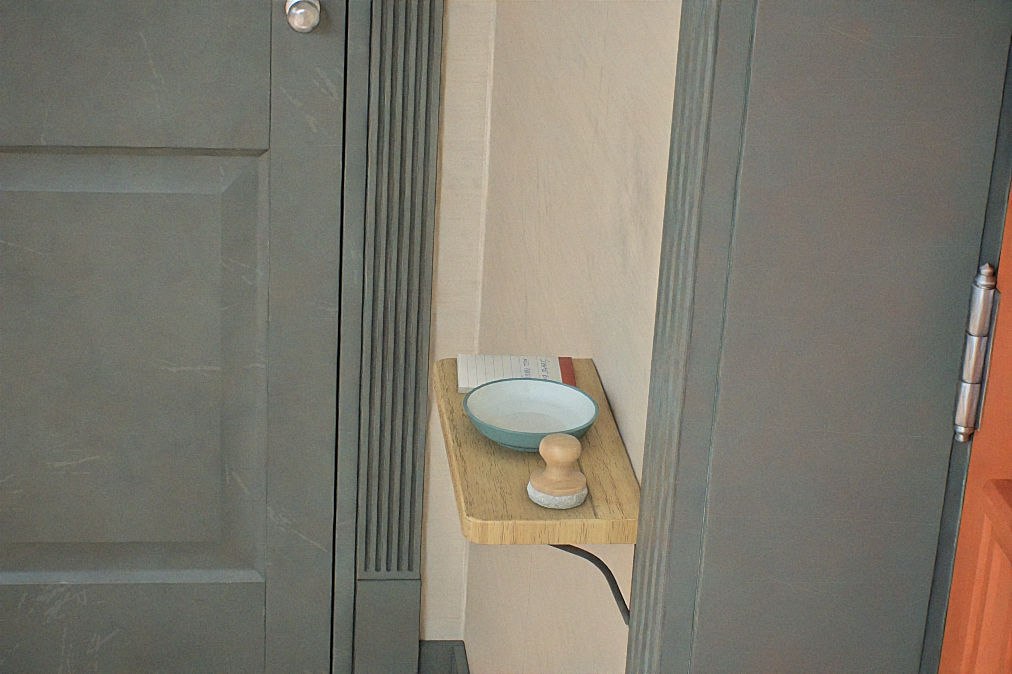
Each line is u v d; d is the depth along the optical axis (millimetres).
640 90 1766
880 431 1495
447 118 2824
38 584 3020
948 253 1448
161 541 3020
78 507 2985
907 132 1411
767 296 1446
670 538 1524
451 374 1941
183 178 2825
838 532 1522
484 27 2782
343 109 2805
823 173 1416
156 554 3035
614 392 1881
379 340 2906
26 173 2800
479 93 2815
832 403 1482
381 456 2978
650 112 1722
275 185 2833
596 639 1969
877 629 1557
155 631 3070
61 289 2860
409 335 2912
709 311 1456
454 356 2956
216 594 3058
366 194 2858
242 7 2737
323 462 2996
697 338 1463
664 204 1663
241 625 3082
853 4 1373
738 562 1523
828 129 1404
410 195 2833
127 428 2948
